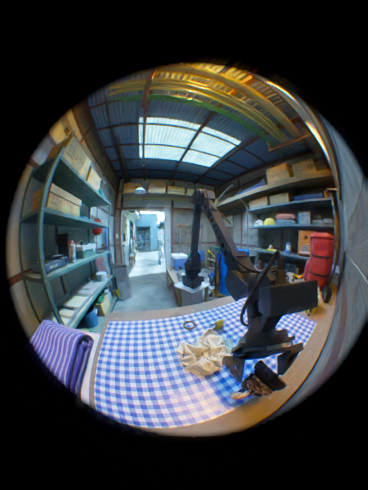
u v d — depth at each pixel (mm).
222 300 574
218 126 1079
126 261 3568
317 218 1000
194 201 495
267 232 2242
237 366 120
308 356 105
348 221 173
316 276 452
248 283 196
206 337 313
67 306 543
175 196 3056
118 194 2945
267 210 1940
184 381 152
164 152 1915
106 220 2345
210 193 454
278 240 1983
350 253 152
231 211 3386
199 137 1433
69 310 524
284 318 335
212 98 351
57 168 244
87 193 877
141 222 8495
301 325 253
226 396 95
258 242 2460
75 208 626
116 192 2830
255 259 2623
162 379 151
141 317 411
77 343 163
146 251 9132
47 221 379
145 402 66
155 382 137
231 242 316
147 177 3143
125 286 1814
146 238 16059
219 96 316
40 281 218
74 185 597
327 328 147
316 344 124
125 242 5176
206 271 3818
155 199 3209
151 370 175
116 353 198
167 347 271
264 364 82
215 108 488
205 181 3670
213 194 461
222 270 1951
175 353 249
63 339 124
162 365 198
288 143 641
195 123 1057
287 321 311
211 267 4024
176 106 661
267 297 97
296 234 1571
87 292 902
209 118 854
